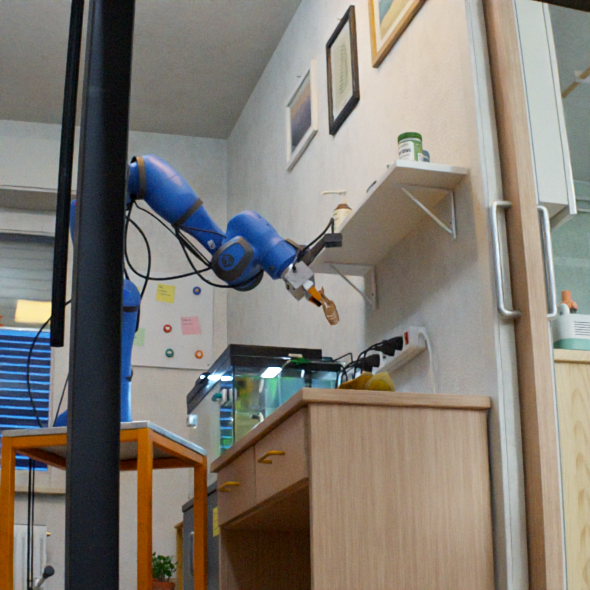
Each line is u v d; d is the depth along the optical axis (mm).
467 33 2550
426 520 2218
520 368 2320
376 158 3140
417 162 2508
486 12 2577
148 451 2545
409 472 2239
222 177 5003
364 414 2250
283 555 2930
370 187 2800
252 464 2597
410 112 2908
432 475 2249
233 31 4195
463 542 2224
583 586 2237
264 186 4344
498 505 2250
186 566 3459
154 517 4482
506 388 2303
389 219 2781
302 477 2213
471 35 2549
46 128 4852
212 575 3101
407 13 2921
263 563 2909
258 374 3385
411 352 2742
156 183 2849
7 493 2612
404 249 2892
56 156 4813
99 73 738
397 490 2221
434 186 2596
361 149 3268
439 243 2675
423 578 2180
